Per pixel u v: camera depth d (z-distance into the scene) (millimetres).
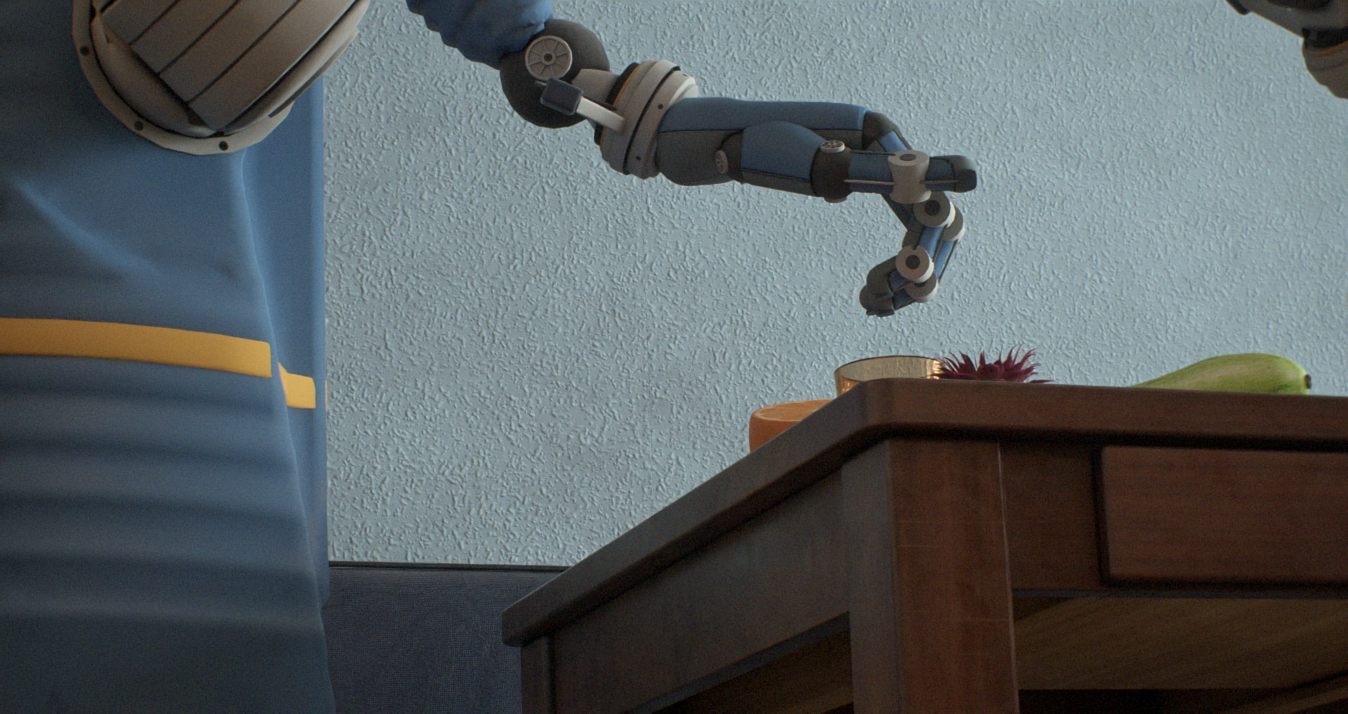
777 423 1852
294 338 1686
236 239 1625
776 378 3196
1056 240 3351
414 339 3076
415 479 3037
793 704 1979
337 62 3127
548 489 3081
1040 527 1550
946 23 3378
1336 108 3526
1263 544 1574
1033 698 2298
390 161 3118
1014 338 3301
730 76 3272
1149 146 3424
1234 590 1579
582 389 3121
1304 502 1589
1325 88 3528
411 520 3025
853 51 3330
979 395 1535
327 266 3066
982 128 3358
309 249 1705
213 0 1523
